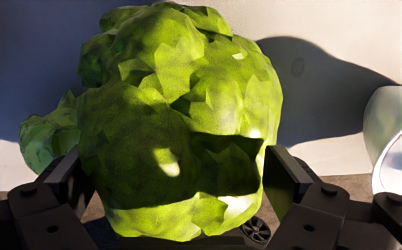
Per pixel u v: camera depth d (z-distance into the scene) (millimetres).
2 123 259
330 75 246
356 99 259
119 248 72
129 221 116
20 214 82
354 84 251
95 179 114
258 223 1359
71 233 67
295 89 251
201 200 127
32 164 214
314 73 244
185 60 126
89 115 119
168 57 123
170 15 131
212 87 124
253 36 226
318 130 275
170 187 113
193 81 126
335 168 300
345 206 89
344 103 260
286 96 255
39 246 63
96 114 116
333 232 70
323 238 68
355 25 224
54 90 245
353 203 100
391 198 91
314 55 236
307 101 258
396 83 251
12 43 223
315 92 254
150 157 109
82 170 120
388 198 91
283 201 116
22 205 86
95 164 112
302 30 225
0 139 268
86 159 114
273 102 147
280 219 119
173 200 116
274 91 148
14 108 252
